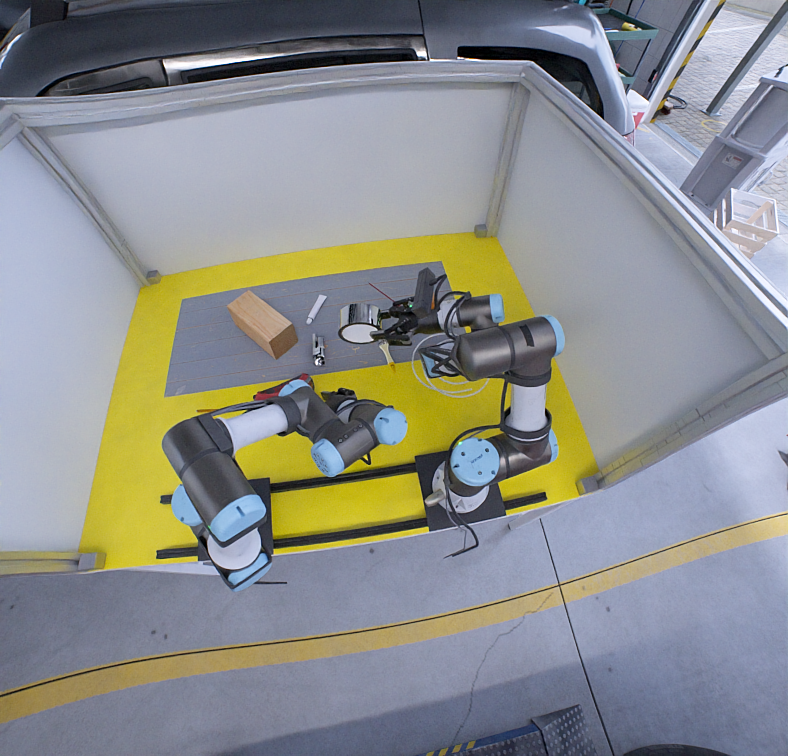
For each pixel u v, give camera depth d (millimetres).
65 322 839
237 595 1374
